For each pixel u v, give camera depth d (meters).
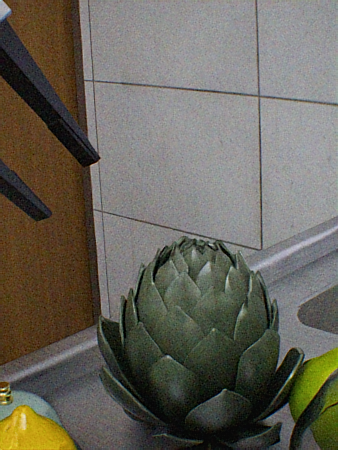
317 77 0.936
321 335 0.637
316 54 0.928
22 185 0.432
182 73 1.078
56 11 1.185
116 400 0.504
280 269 0.754
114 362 0.482
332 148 0.948
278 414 0.528
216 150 1.073
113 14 1.137
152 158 1.158
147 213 1.194
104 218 1.264
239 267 0.470
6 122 1.155
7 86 1.145
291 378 0.456
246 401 0.444
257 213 1.052
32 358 0.574
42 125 1.206
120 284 1.278
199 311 0.450
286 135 0.989
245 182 1.053
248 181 1.049
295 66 0.953
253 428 0.487
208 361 0.448
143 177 1.181
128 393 0.457
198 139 1.089
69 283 1.304
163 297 0.463
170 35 1.075
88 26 1.179
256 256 0.750
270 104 0.993
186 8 1.043
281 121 0.988
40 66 1.183
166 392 0.445
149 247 1.210
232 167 1.061
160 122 1.129
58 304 1.294
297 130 0.976
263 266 0.736
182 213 1.145
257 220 1.055
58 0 1.184
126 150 1.191
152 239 1.201
